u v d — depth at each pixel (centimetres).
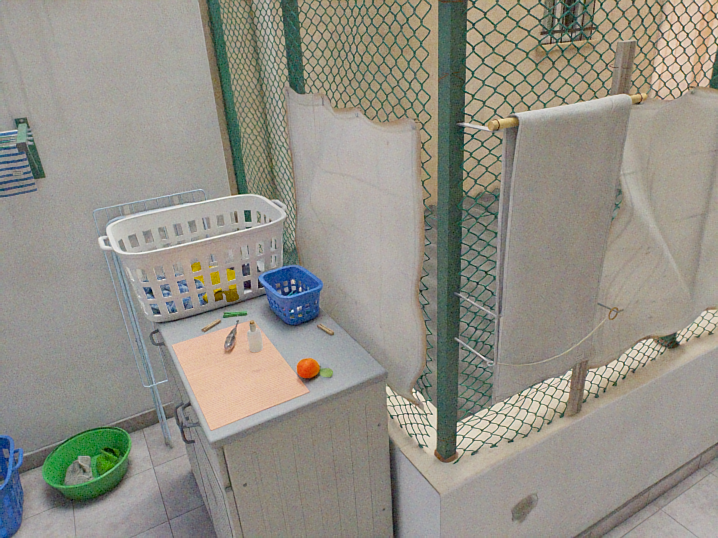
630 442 185.9
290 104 179.1
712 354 193.5
